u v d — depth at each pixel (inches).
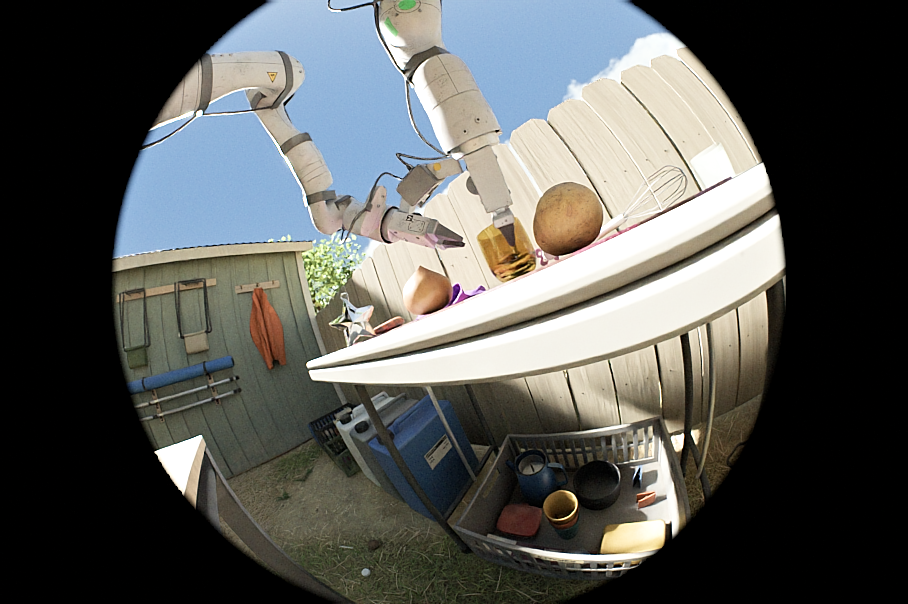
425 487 18.59
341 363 8.32
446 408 27.37
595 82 13.02
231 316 47.72
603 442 15.39
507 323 3.34
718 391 8.94
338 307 56.23
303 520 16.39
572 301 2.66
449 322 4.03
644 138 12.09
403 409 30.73
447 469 22.22
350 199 14.28
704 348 10.85
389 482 22.04
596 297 2.57
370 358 6.42
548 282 2.81
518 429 26.17
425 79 5.60
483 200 8.45
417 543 13.51
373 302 43.12
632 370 16.39
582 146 16.51
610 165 15.28
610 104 13.05
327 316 64.02
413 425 24.09
